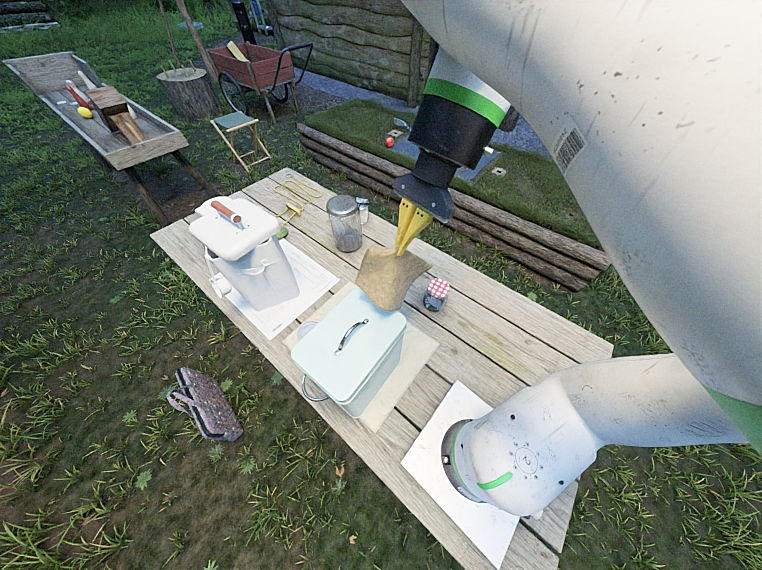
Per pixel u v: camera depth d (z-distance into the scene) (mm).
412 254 430
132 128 1529
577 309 1654
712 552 986
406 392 649
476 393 649
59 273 1751
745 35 69
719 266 79
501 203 1726
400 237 391
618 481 1122
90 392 1316
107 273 1785
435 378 671
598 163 105
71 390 1303
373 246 397
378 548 987
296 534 1007
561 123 115
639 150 90
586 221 1647
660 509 1069
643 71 85
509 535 486
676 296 94
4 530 1012
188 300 1658
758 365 80
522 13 111
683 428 279
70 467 1130
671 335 106
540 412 396
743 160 71
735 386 89
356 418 612
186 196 2339
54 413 1257
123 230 2051
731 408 98
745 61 69
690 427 273
